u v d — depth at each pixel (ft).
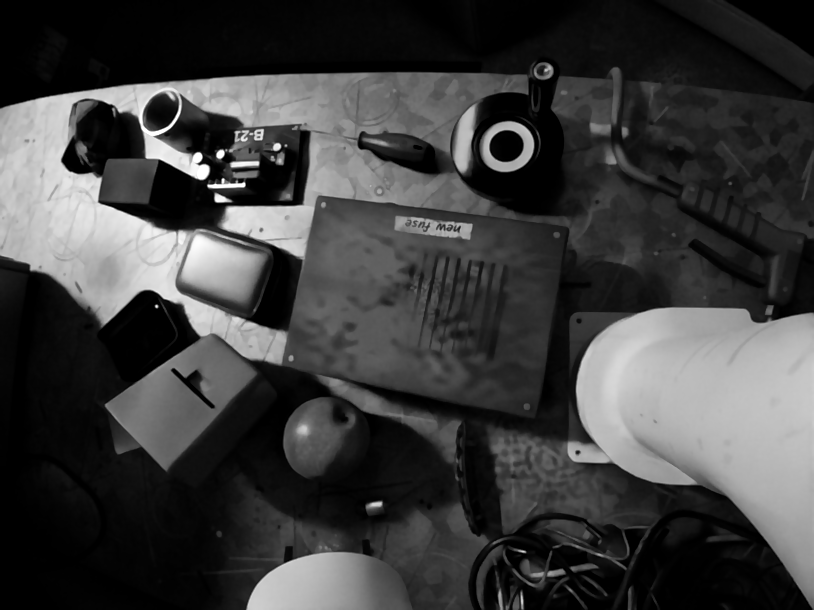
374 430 1.331
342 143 1.445
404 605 0.590
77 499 1.503
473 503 1.229
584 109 1.317
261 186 1.454
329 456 1.108
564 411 1.242
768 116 1.217
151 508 1.440
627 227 1.262
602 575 1.177
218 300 1.368
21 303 1.551
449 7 4.000
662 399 0.661
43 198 1.680
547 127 1.229
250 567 1.356
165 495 1.435
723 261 1.154
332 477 1.139
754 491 0.410
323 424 1.125
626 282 1.247
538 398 1.050
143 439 1.033
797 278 1.104
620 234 1.263
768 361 0.408
